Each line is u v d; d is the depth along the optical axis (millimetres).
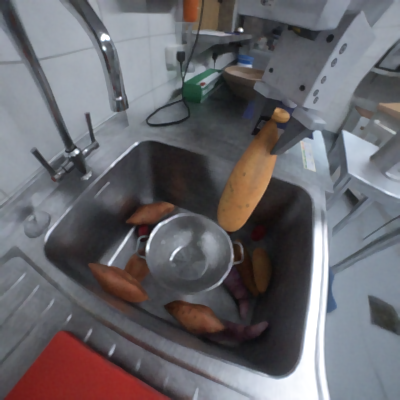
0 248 278
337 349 808
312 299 262
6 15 178
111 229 526
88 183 407
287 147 219
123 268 550
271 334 319
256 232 579
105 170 438
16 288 243
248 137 624
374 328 876
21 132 288
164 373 195
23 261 274
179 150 523
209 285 465
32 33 251
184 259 567
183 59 667
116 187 495
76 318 229
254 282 496
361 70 1668
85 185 402
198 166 537
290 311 299
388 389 738
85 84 389
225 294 518
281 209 520
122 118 537
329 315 930
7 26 185
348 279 1083
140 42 493
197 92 754
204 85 739
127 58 478
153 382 187
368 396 715
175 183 632
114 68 181
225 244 523
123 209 558
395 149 502
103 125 474
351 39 118
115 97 207
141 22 453
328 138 2409
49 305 233
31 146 318
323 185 450
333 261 1182
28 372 170
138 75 558
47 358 177
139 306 479
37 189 339
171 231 572
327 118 2251
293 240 439
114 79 190
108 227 509
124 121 551
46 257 283
